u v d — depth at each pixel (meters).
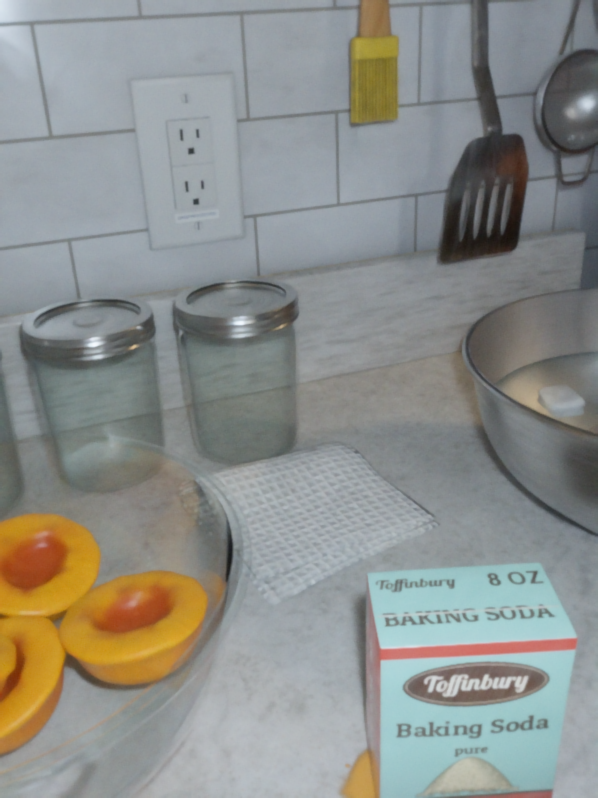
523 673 0.291
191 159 0.617
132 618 0.382
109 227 0.621
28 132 0.573
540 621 0.293
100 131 0.591
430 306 0.737
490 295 0.756
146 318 0.538
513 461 0.464
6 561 0.407
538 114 0.635
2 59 0.549
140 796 0.346
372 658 0.311
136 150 0.605
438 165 0.702
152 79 0.587
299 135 0.646
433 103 0.677
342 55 0.632
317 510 0.523
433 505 0.537
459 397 0.682
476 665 0.289
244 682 0.403
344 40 0.628
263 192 0.655
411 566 0.480
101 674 0.354
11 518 0.427
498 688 0.294
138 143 0.602
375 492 0.539
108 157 0.600
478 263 0.736
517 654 0.287
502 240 0.665
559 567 0.473
